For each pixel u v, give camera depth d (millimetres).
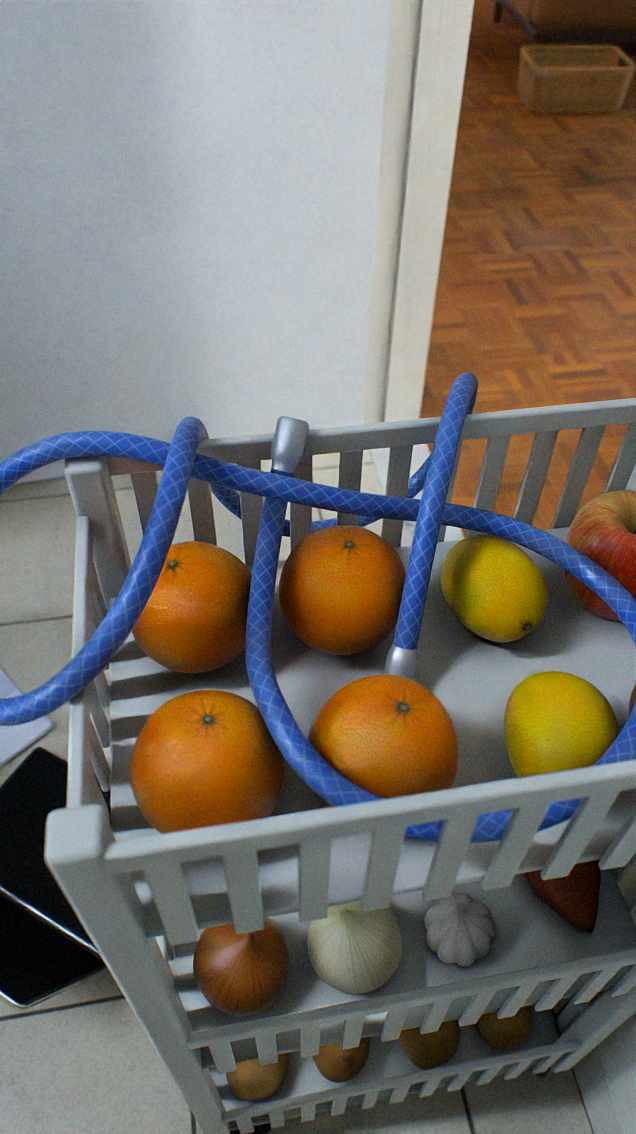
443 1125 901
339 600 451
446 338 1938
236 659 495
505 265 2175
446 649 502
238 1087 820
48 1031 955
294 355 1494
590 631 514
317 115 1200
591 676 491
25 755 1191
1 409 1439
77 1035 953
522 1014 862
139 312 1364
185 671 465
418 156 1311
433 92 1255
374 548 464
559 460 1651
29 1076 925
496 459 517
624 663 498
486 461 517
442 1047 840
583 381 1832
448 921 646
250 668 416
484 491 537
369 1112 908
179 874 331
